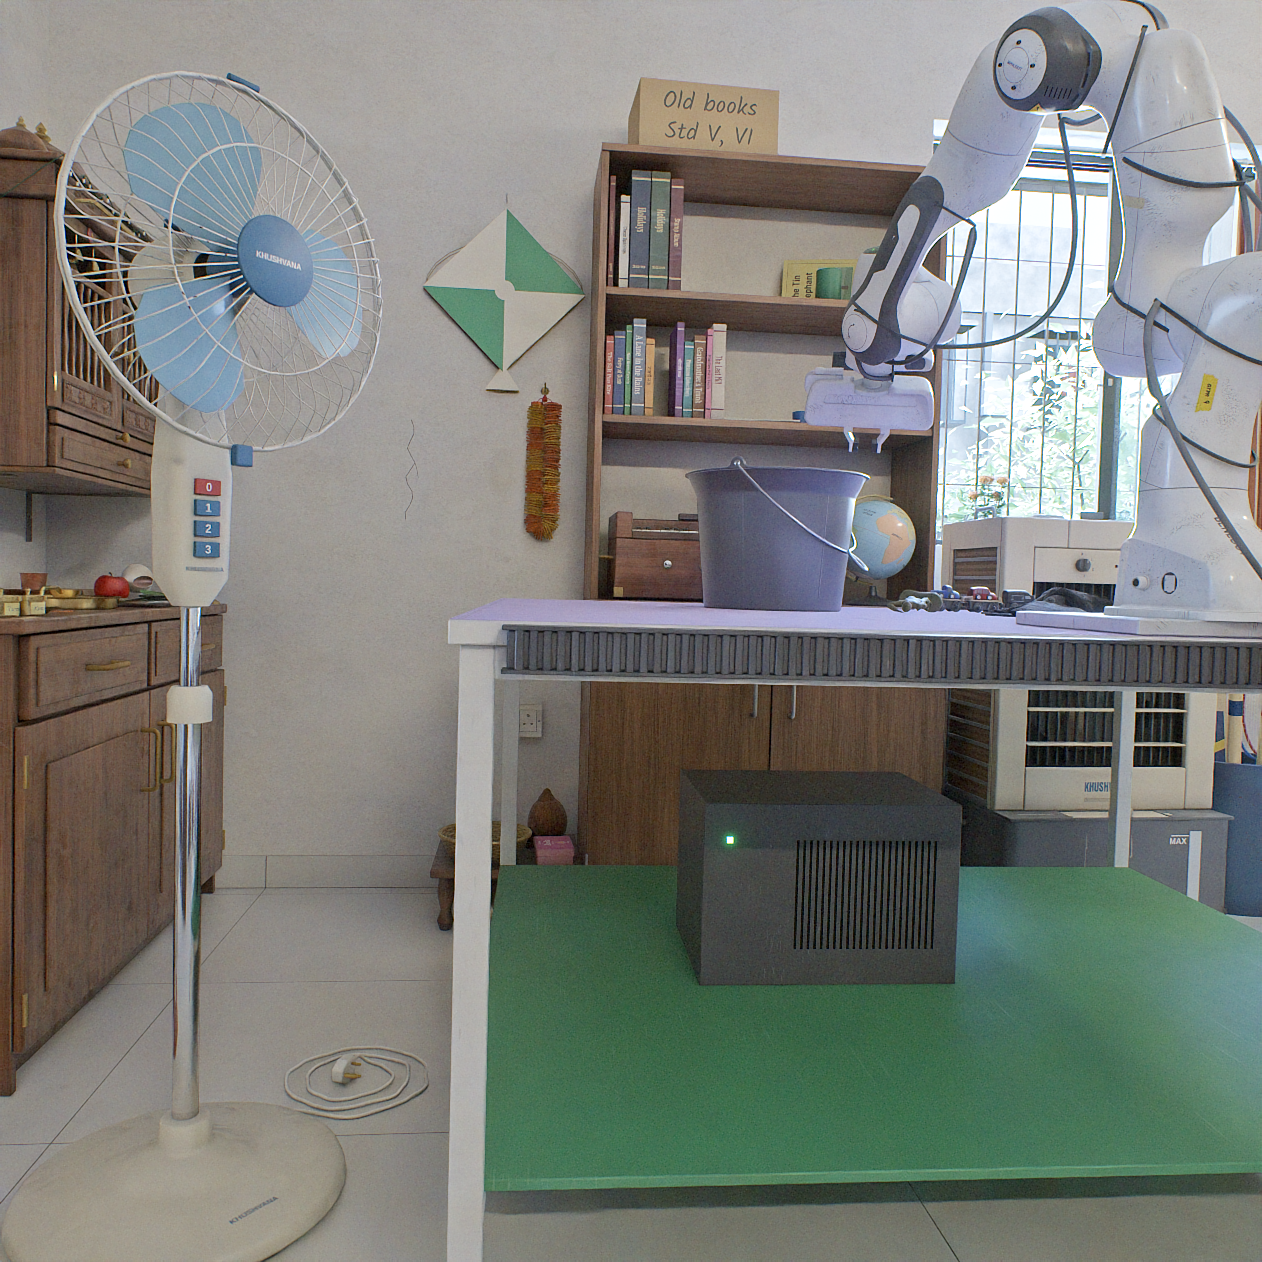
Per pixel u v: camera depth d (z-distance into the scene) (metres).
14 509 2.490
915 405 1.647
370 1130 1.556
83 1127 1.542
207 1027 1.893
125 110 2.633
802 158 2.514
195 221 1.231
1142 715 2.581
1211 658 1.006
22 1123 1.549
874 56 2.830
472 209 2.734
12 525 2.482
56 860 1.715
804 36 2.807
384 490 2.741
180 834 1.341
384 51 2.694
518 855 2.524
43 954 1.687
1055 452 8.466
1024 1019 1.464
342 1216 1.346
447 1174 1.447
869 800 1.595
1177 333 1.141
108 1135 1.452
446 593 2.769
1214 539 1.089
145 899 2.144
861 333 1.452
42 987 1.686
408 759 2.777
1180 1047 1.386
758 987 1.554
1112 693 2.706
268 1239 1.250
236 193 1.253
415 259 2.724
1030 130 1.276
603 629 0.949
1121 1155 1.114
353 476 2.731
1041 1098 1.235
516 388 2.740
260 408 2.699
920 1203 1.410
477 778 0.985
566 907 1.910
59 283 2.031
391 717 2.767
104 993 2.032
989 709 2.513
